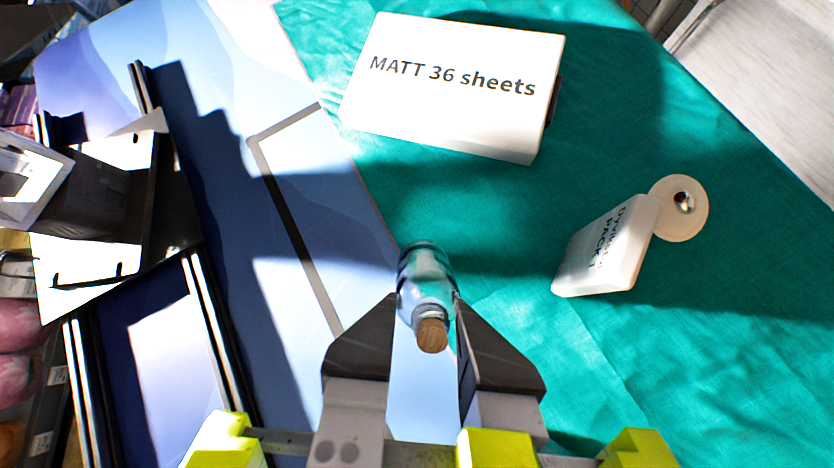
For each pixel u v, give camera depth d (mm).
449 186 340
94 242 346
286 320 329
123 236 342
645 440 104
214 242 365
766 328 267
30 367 802
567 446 266
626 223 197
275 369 318
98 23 494
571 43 364
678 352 272
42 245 366
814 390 252
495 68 335
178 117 421
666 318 280
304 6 439
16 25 169
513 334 294
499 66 334
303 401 306
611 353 278
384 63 357
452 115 327
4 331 763
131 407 329
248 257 354
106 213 328
